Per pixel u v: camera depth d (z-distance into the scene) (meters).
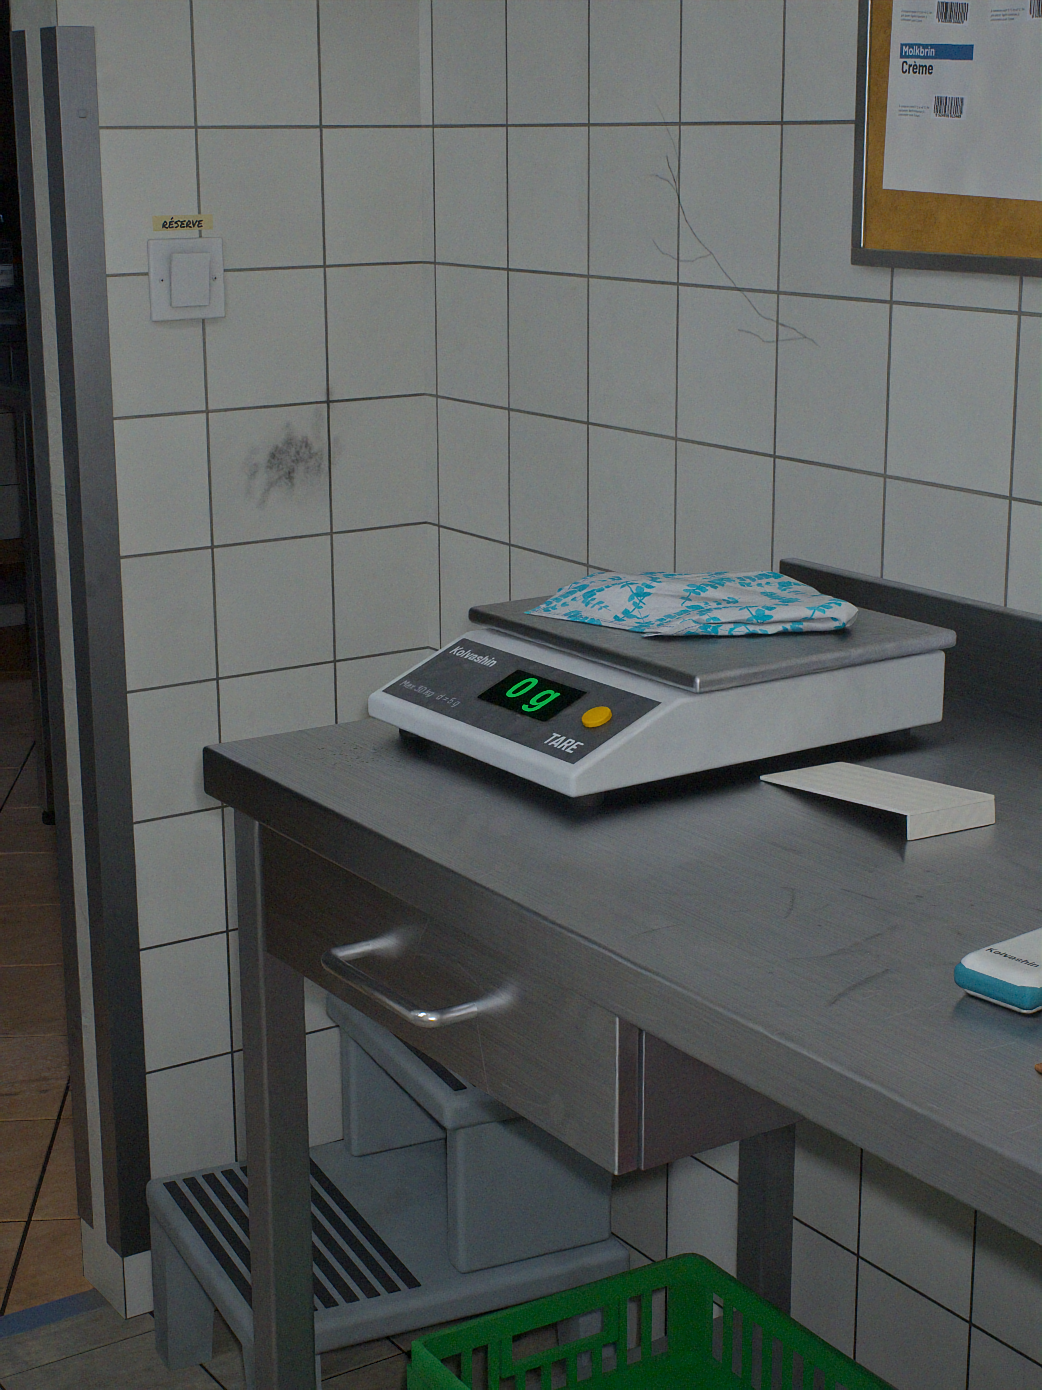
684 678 1.599
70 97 2.280
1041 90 1.731
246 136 2.397
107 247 2.335
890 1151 1.117
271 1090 1.788
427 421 2.587
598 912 1.368
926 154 1.844
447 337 2.525
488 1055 1.471
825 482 2.020
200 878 2.548
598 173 2.243
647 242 2.191
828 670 1.678
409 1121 2.531
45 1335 2.579
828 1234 2.169
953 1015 1.206
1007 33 1.752
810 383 2.019
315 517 2.536
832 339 1.986
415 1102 2.529
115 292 2.350
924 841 1.501
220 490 2.464
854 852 1.479
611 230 2.238
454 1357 2.528
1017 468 1.821
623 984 1.297
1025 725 1.791
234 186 2.401
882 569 1.973
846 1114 1.142
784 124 2.000
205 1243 2.320
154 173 2.348
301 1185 1.823
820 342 2.000
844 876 1.431
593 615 1.764
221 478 2.462
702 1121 1.390
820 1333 2.202
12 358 5.424
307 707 2.581
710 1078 1.386
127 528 2.412
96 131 2.302
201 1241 2.327
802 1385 2.026
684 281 2.151
